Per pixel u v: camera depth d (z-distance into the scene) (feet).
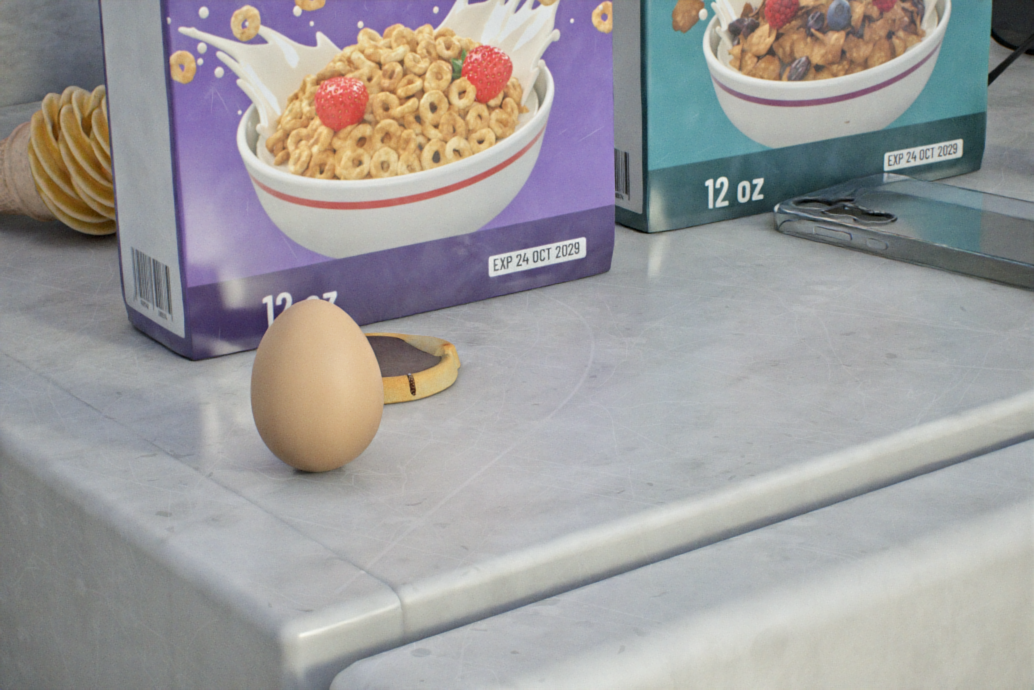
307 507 2.296
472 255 2.896
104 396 2.618
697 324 2.817
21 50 4.205
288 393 2.307
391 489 2.336
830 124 3.301
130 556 2.274
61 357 2.752
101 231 3.236
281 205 2.725
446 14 2.782
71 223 3.207
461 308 2.898
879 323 2.805
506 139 2.877
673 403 2.555
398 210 2.817
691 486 2.326
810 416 2.507
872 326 2.795
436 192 2.841
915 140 3.392
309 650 2.053
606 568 2.241
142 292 2.798
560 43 2.887
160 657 2.264
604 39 2.923
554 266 2.971
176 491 2.343
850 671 2.169
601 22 2.914
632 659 2.015
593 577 2.234
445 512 2.276
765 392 2.582
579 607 2.093
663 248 3.131
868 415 2.506
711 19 3.144
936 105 3.395
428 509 2.284
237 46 2.640
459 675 1.970
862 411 2.518
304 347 2.304
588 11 2.898
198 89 2.628
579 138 2.940
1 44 4.179
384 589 2.109
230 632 2.121
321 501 2.310
